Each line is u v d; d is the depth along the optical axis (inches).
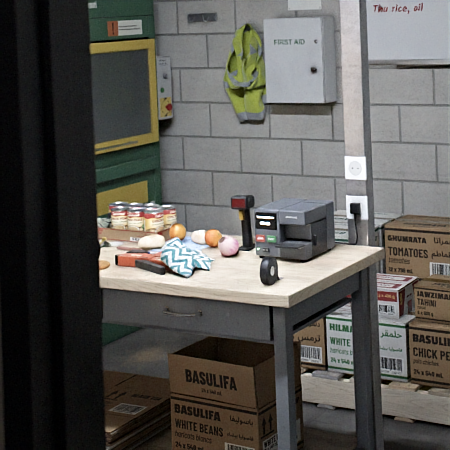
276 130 249.68
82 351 60.34
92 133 62.01
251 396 144.93
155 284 141.66
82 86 61.33
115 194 240.16
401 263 216.05
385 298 192.47
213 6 256.01
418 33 231.40
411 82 233.27
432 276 195.78
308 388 196.67
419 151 233.23
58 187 58.77
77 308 59.99
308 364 198.64
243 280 140.34
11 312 58.14
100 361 62.46
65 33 59.37
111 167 236.56
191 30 259.28
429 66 231.38
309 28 237.47
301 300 135.05
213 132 257.82
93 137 62.08
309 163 246.06
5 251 58.14
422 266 213.96
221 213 257.94
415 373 188.85
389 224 217.72
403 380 189.93
